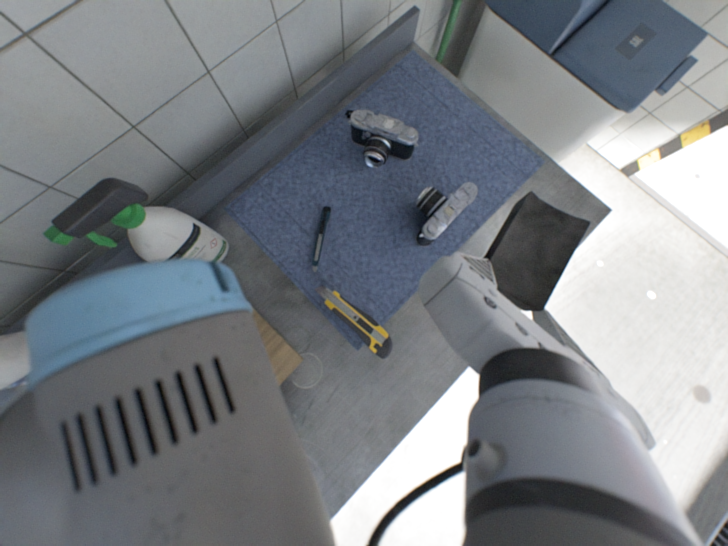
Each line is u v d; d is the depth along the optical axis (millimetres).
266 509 80
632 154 1516
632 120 1412
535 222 276
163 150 529
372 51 600
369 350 548
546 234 274
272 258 574
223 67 496
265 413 92
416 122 637
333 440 517
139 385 76
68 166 437
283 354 534
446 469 135
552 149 986
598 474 81
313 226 588
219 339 91
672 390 1399
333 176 610
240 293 113
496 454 96
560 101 858
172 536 69
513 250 271
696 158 1637
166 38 408
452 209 518
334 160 617
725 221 1568
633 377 1408
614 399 160
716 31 1047
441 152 624
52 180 436
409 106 645
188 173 612
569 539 69
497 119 646
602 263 1514
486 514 84
